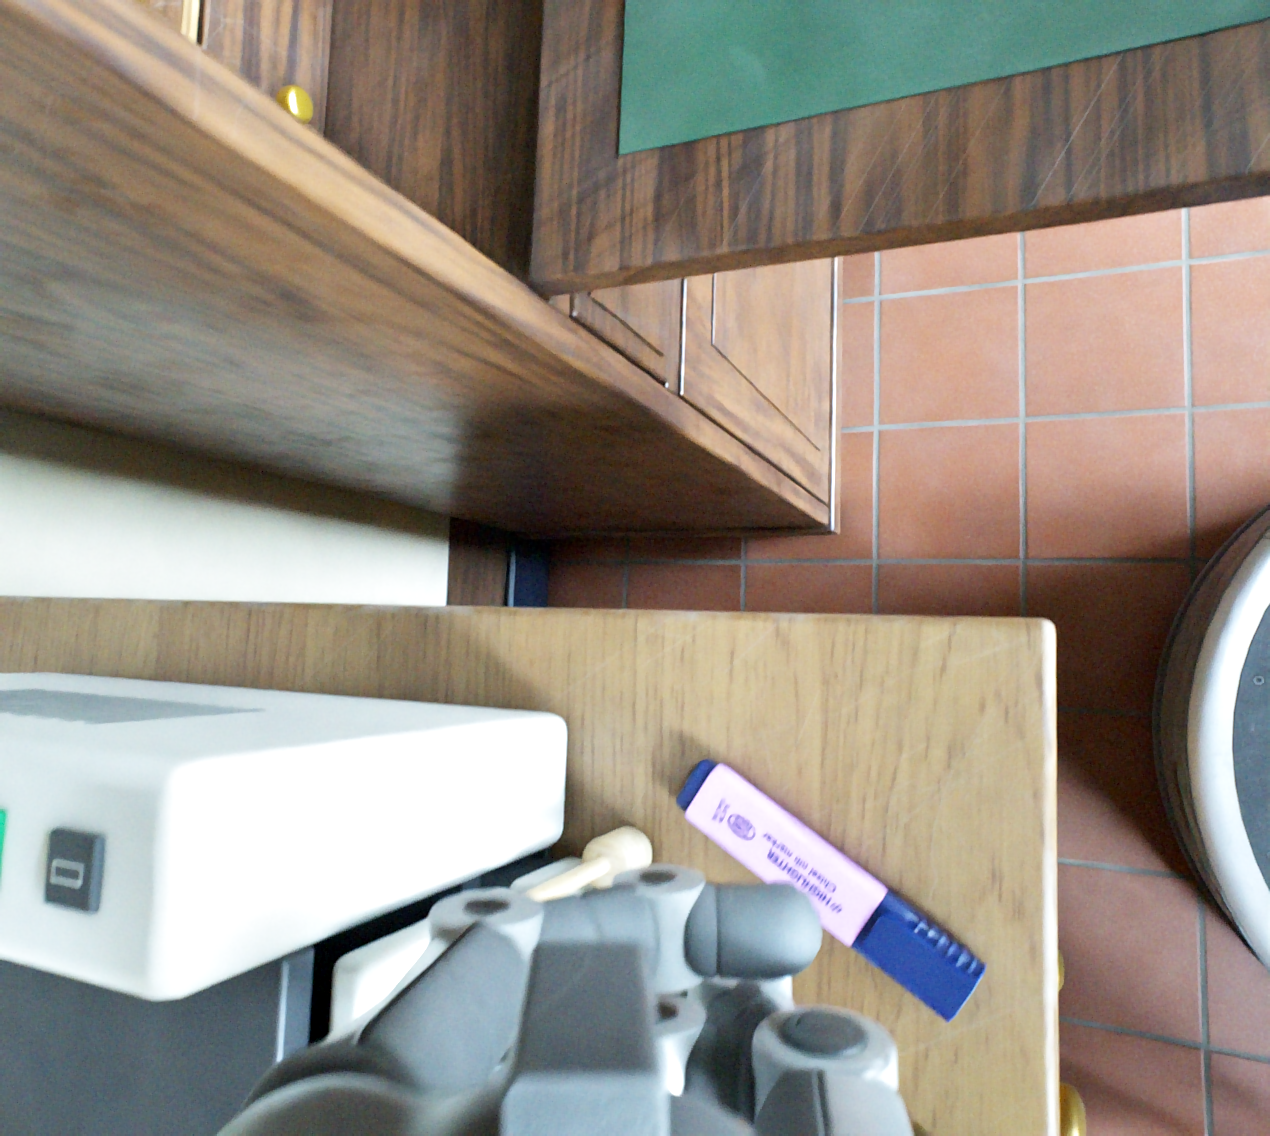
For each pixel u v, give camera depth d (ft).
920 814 1.068
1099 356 3.295
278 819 0.756
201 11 1.366
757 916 0.630
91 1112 0.846
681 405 1.875
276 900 0.753
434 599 3.399
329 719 1.039
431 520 3.383
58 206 0.942
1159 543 3.158
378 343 1.361
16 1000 0.904
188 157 0.832
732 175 1.188
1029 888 1.013
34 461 2.013
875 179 1.108
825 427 3.244
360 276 1.103
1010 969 1.013
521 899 0.612
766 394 2.472
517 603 3.882
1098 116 1.011
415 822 0.928
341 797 0.827
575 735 1.264
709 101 1.210
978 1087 1.015
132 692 1.308
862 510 3.595
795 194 1.149
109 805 0.699
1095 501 3.254
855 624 1.122
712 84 1.210
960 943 1.036
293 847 0.771
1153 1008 3.033
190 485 2.395
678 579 3.888
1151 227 3.266
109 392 1.710
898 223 1.092
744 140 1.186
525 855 1.154
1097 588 3.224
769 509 2.919
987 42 1.066
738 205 1.180
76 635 1.720
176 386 1.649
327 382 1.588
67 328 1.339
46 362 1.523
